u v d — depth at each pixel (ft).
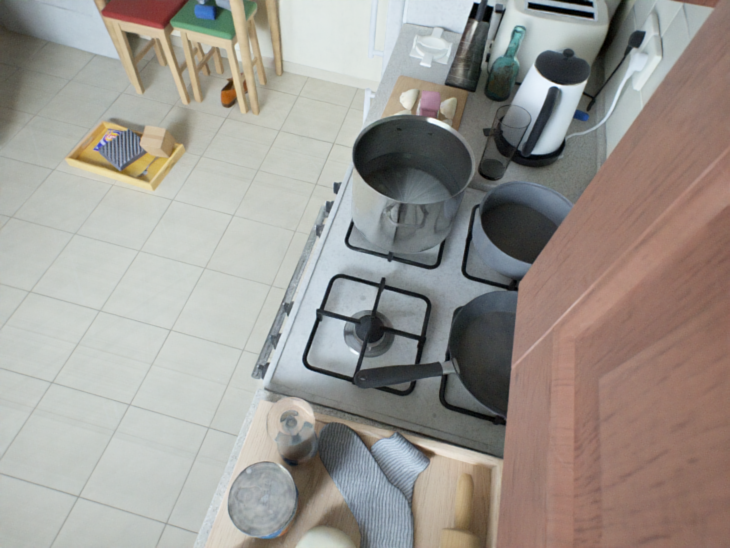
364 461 2.390
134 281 6.285
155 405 5.431
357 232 3.350
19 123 7.723
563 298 0.798
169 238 6.694
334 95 8.632
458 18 4.584
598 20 3.774
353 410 2.651
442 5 4.523
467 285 3.166
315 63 8.659
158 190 7.155
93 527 4.759
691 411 0.420
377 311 3.014
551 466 0.684
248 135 7.923
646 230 0.577
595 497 0.557
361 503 2.286
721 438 0.378
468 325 2.831
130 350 5.767
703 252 0.491
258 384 5.634
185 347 5.829
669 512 0.416
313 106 8.428
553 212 3.283
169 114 8.074
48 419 5.283
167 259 6.502
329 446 2.425
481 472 2.419
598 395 0.602
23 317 5.916
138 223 6.801
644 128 0.657
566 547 0.614
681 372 0.447
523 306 1.033
